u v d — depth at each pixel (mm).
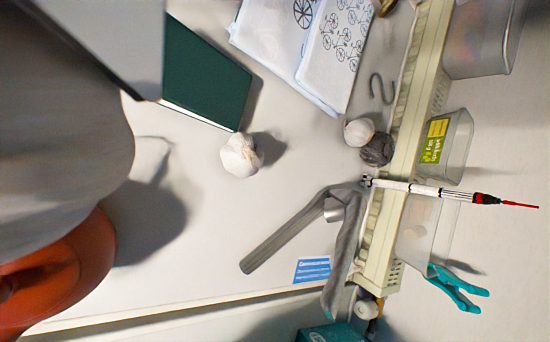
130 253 188
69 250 120
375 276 375
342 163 337
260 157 203
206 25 195
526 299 288
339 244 211
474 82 386
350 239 215
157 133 186
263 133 246
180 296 220
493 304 313
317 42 252
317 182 310
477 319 324
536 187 300
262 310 287
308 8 249
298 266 314
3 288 97
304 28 250
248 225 254
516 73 341
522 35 344
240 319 268
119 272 185
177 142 196
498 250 319
